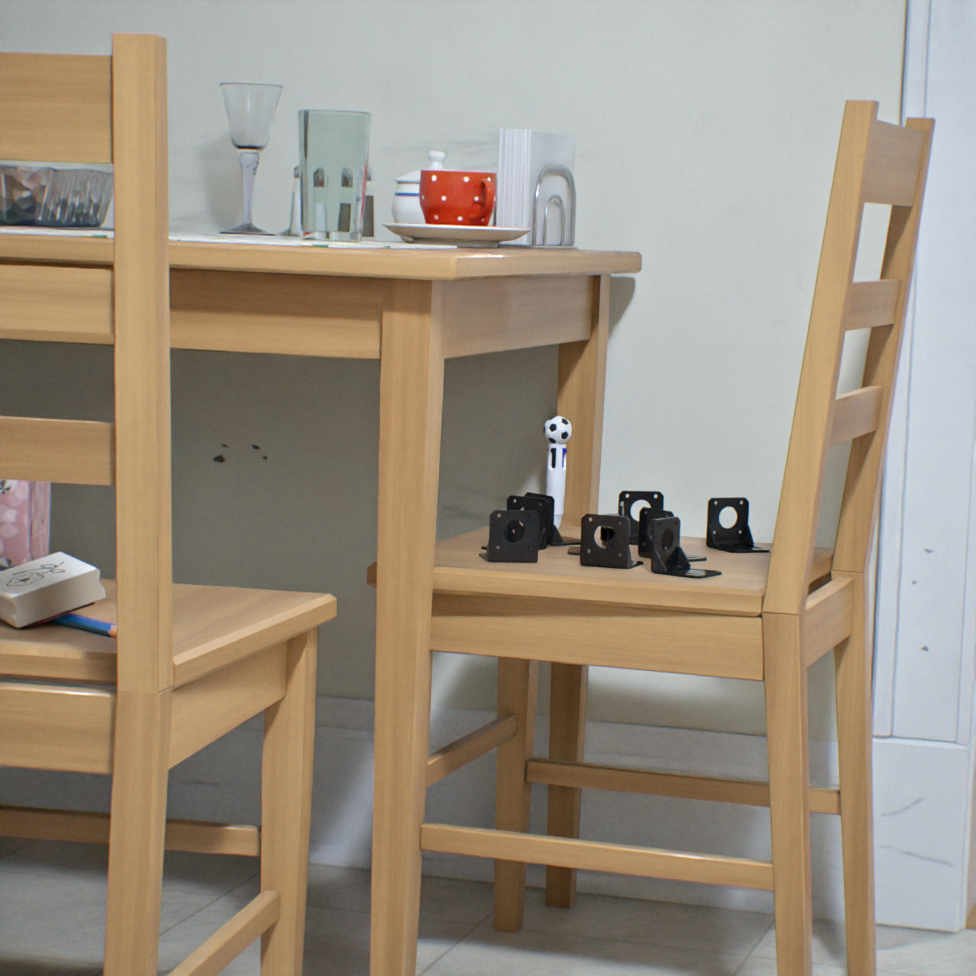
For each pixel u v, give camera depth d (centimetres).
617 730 310.8
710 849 308.2
